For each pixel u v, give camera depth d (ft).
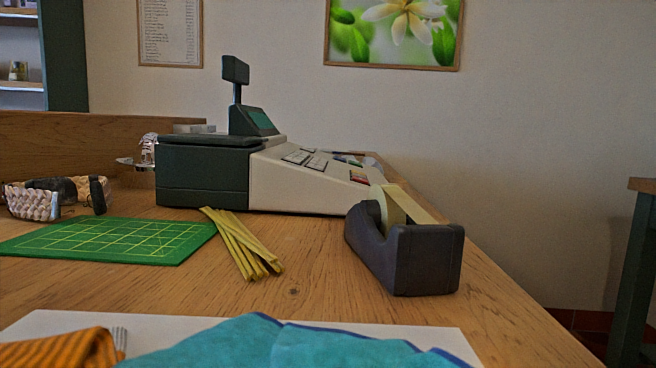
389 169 3.716
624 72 5.919
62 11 5.634
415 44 5.952
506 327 0.826
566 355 0.733
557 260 6.482
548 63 5.941
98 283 0.933
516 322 0.850
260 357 0.634
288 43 6.045
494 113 6.104
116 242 1.205
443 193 6.361
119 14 6.071
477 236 6.465
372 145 6.270
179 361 0.585
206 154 1.653
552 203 6.317
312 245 1.306
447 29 5.895
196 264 1.085
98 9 6.071
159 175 1.678
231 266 1.084
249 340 0.667
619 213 6.301
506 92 6.041
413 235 0.914
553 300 6.608
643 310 4.869
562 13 5.808
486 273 1.133
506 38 5.902
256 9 5.975
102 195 1.488
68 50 5.800
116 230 1.327
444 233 0.932
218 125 6.315
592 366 0.702
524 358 0.716
